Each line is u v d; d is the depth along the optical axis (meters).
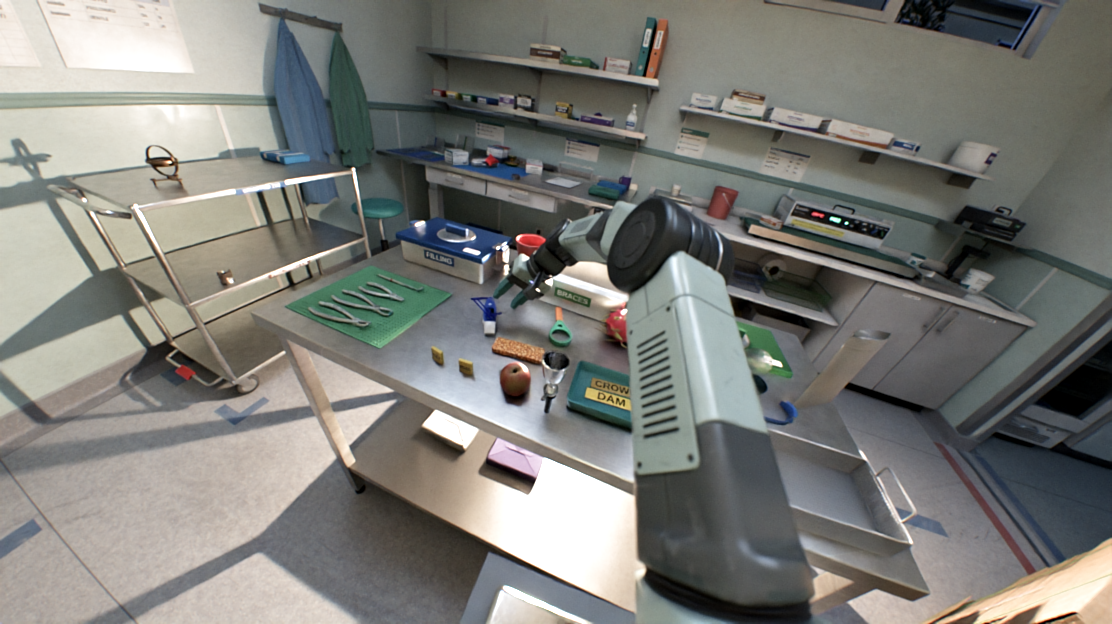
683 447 0.179
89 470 0.999
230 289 1.190
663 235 0.257
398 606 0.903
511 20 2.244
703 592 0.138
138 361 1.359
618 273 0.301
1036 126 1.577
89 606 0.729
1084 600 0.432
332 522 1.054
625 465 0.509
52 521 0.851
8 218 0.897
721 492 0.155
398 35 2.187
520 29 2.255
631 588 0.888
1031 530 1.383
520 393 0.575
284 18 1.478
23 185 0.912
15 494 0.875
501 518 0.995
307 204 1.903
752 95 1.867
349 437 1.326
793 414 0.638
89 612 0.719
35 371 1.041
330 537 1.016
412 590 0.942
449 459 1.131
